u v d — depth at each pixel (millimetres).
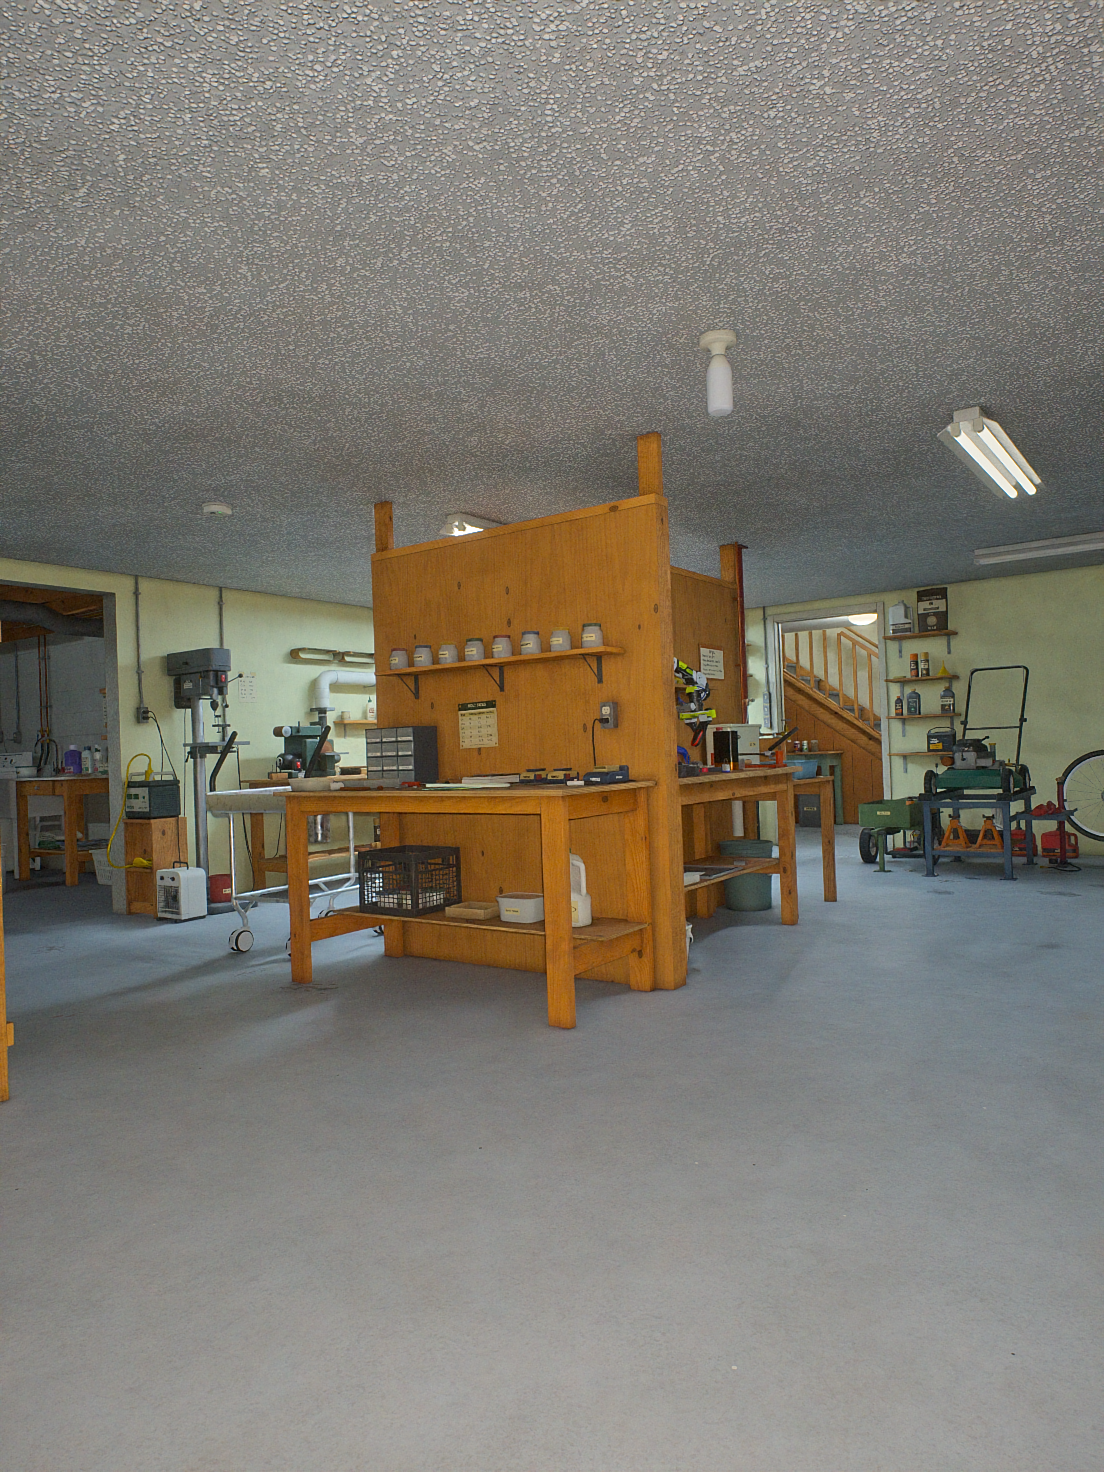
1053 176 2065
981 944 4184
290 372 2959
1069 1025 2990
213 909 5781
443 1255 1760
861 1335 1478
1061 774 7134
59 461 3735
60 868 8683
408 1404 1360
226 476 4014
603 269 2394
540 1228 1846
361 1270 1719
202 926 5387
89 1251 1822
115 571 5891
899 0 1555
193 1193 2051
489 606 4094
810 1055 2798
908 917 4870
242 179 1968
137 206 2049
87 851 7581
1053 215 2221
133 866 5879
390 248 2257
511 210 2118
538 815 3957
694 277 2453
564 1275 1678
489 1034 3125
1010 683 7329
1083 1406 1305
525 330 2725
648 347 2873
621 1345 1476
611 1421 1310
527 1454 1255
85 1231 1901
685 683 4210
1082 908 4938
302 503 4483
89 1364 1478
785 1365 1414
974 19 1603
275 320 2605
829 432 3733
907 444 3924
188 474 3966
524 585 3982
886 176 2042
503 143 1883
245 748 6677
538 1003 3484
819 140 1911
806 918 4947
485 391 3175
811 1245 1747
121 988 3962
